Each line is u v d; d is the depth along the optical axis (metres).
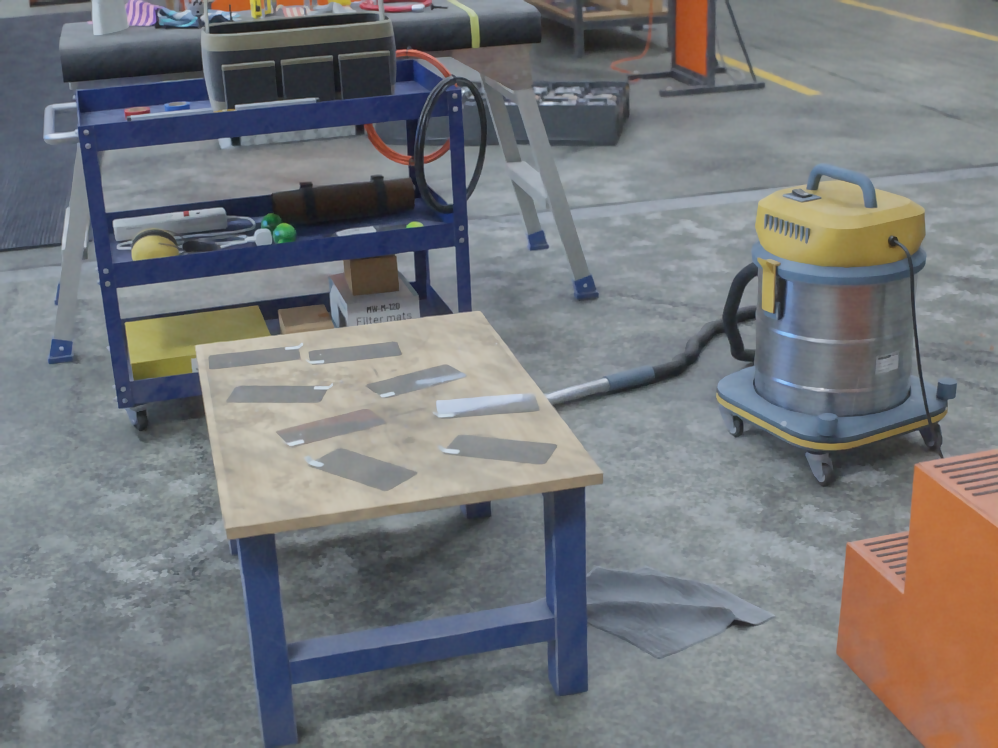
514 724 2.067
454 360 2.384
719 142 5.479
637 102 6.263
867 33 7.831
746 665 2.182
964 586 1.818
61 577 2.523
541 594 2.406
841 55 7.199
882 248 2.630
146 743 2.058
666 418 3.065
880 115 5.831
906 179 4.857
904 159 5.121
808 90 6.372
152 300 3.961
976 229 4.277
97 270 2.953
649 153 5.352
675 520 2.632
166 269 2.985
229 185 5.158
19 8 10.608
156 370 3.134
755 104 6.128
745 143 5.447
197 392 3.100
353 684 2.179
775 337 2.761
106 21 3.411
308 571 2.510
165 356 3.141
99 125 2.843
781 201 2.735
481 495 1.931
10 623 2.383
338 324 3.413
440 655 2.048
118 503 2.790
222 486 1.972
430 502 1.916
